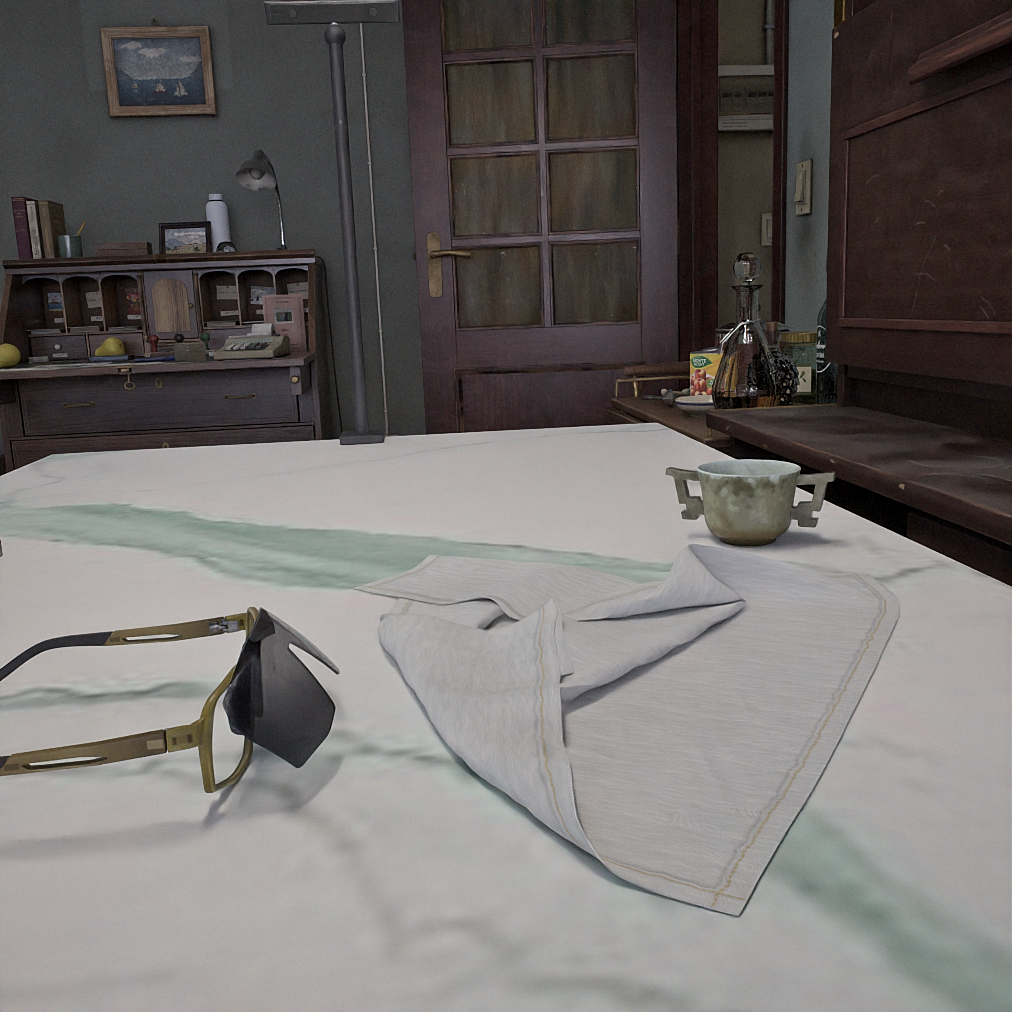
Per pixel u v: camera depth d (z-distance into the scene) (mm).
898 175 1185
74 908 320
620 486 998
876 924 295
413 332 3540
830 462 1020
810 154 2155
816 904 306
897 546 723
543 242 3184
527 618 545
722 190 3554
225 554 783
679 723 436
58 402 3011
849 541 743
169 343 3271
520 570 673
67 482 1165
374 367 3550
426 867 335
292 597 658
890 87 1191
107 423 3037
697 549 617
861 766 393
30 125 3289
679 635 530
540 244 3185
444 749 423
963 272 1061
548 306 3222
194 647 567
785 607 590
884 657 508
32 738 452
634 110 3096
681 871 324
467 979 279
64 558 792
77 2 3234
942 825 348
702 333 3255
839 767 393
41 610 652
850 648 519
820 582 601
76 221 3359
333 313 3500
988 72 996
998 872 319
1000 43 931
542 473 1092
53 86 3274
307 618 612
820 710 444
